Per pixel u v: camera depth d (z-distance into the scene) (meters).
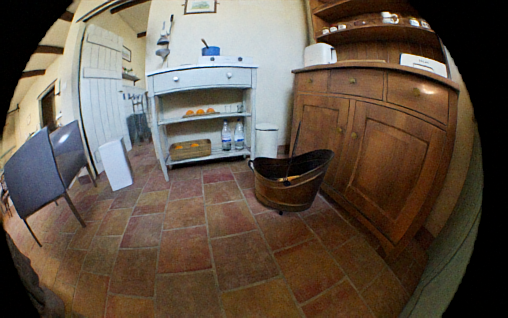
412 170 0.315
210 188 1.055
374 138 0.491
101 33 0.609
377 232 0.503
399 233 0.371
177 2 0.581
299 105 1.003
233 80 0.903
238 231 0.714
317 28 0.716
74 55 0.403
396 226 0.393
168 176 1.224
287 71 1.208
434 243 0.242
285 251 0.599
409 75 0.199
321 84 0.728
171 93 0.944
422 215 0.259
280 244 0.635
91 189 1.012
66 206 0.730
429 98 0.150
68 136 0.642
